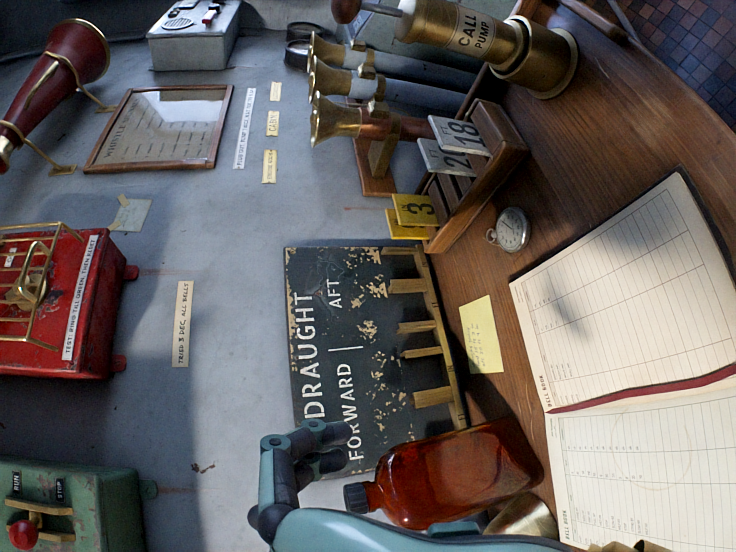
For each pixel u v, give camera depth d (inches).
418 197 17.90
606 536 6.95
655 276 6.87
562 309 10.32
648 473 6.25
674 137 6.16
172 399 13.44
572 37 8.70
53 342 10.03
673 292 6.33
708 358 5.27
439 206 16.96
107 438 11.39
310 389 15.10
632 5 27.83
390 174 24.38
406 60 26.11
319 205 21.68
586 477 8.40
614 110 7.92
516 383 13.08
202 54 25.11
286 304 17.00
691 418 5.47
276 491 3.53
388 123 19.80
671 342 6.32
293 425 14.54
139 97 22.72
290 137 24.45
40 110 14.85
